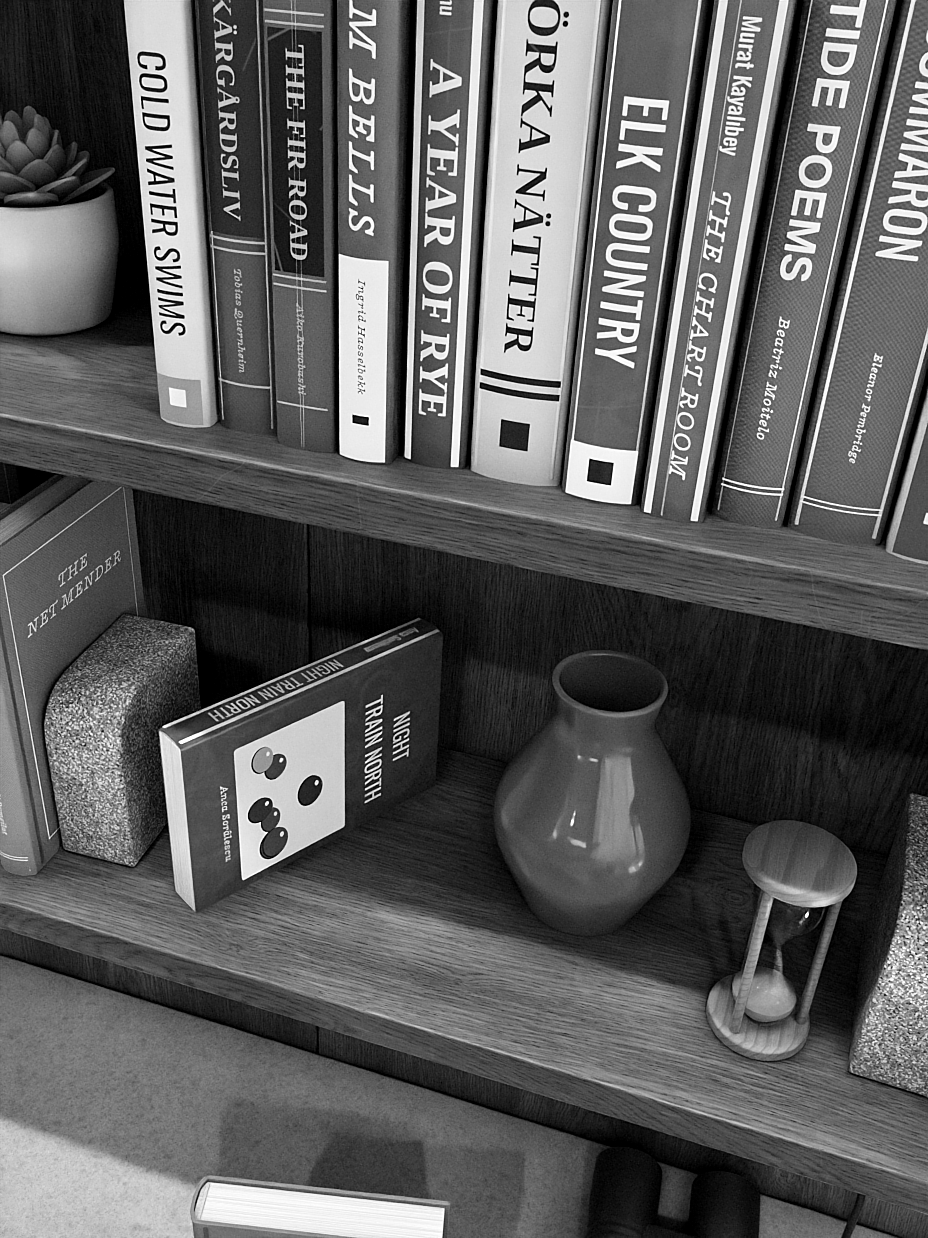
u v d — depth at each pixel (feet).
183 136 1.532
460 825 2.604
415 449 1.666
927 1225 3.141
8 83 2.343
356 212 1.489
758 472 1.525
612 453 1.556
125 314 2.145
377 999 2.196
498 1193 3.225
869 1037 2.048
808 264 1.382
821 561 1.494
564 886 2.189
